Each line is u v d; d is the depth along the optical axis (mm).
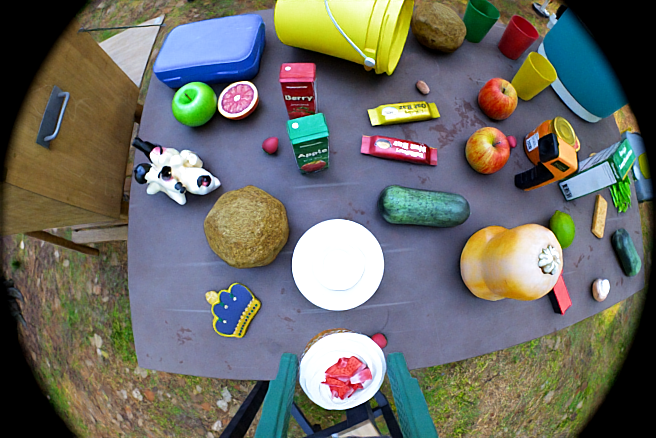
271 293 432
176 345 420
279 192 455
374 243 347
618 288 415
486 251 340
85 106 447
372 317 425
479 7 440
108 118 544
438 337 418
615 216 441
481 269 351
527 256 261
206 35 426
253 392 852
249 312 420
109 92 529
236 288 425
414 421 131
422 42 477
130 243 446
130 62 683
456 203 398
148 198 457
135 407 1172
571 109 476
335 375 185
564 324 412
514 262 272
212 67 429
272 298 431
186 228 448
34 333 1219
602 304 412
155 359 415
